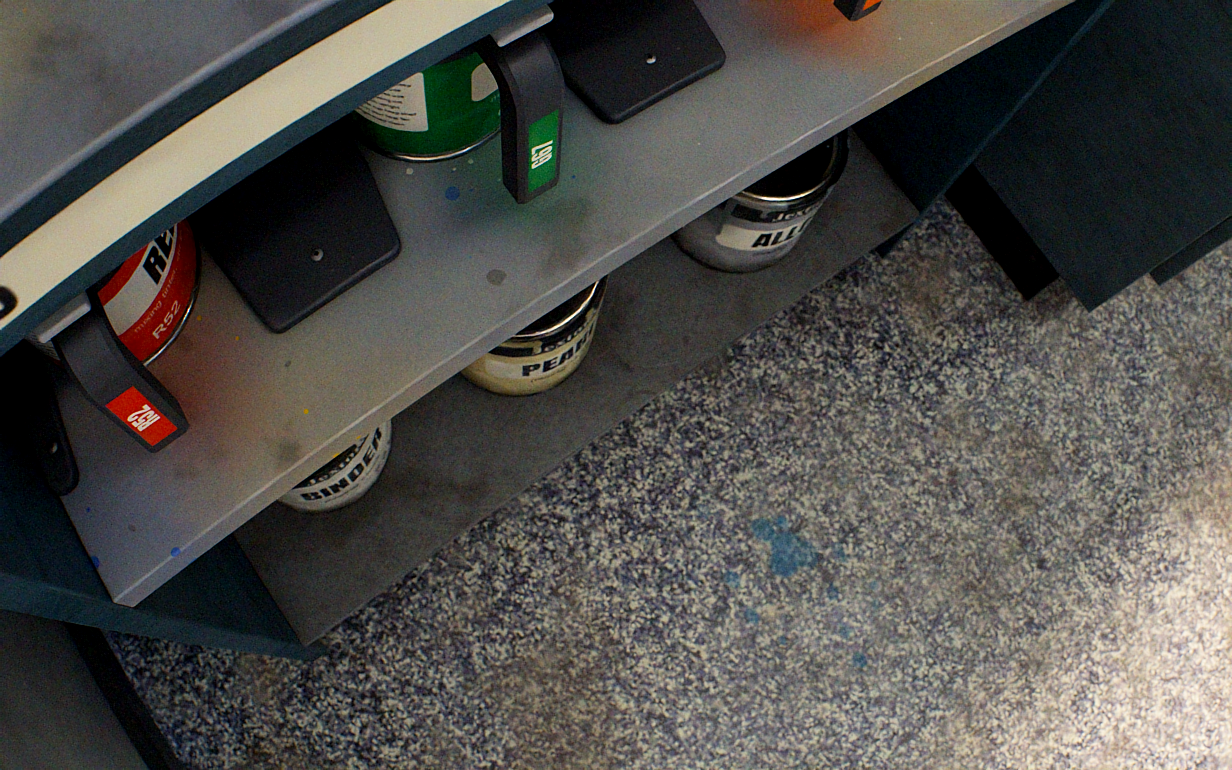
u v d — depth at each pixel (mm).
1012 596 1234
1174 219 1041
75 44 188
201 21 198
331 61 260
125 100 188
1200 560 1316
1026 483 1278
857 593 1187
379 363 492
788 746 1119
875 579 1197
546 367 939
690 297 1082
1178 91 935
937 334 1300
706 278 1092
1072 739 1205
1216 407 1387
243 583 799
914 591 1205
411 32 277
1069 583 1258
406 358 496
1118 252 1142
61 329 310
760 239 1019
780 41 600
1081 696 1223
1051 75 1062
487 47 400
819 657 1156
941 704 1176
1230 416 1389
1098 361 1353
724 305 1089
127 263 382
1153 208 1057
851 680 1158
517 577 1094
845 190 1162
